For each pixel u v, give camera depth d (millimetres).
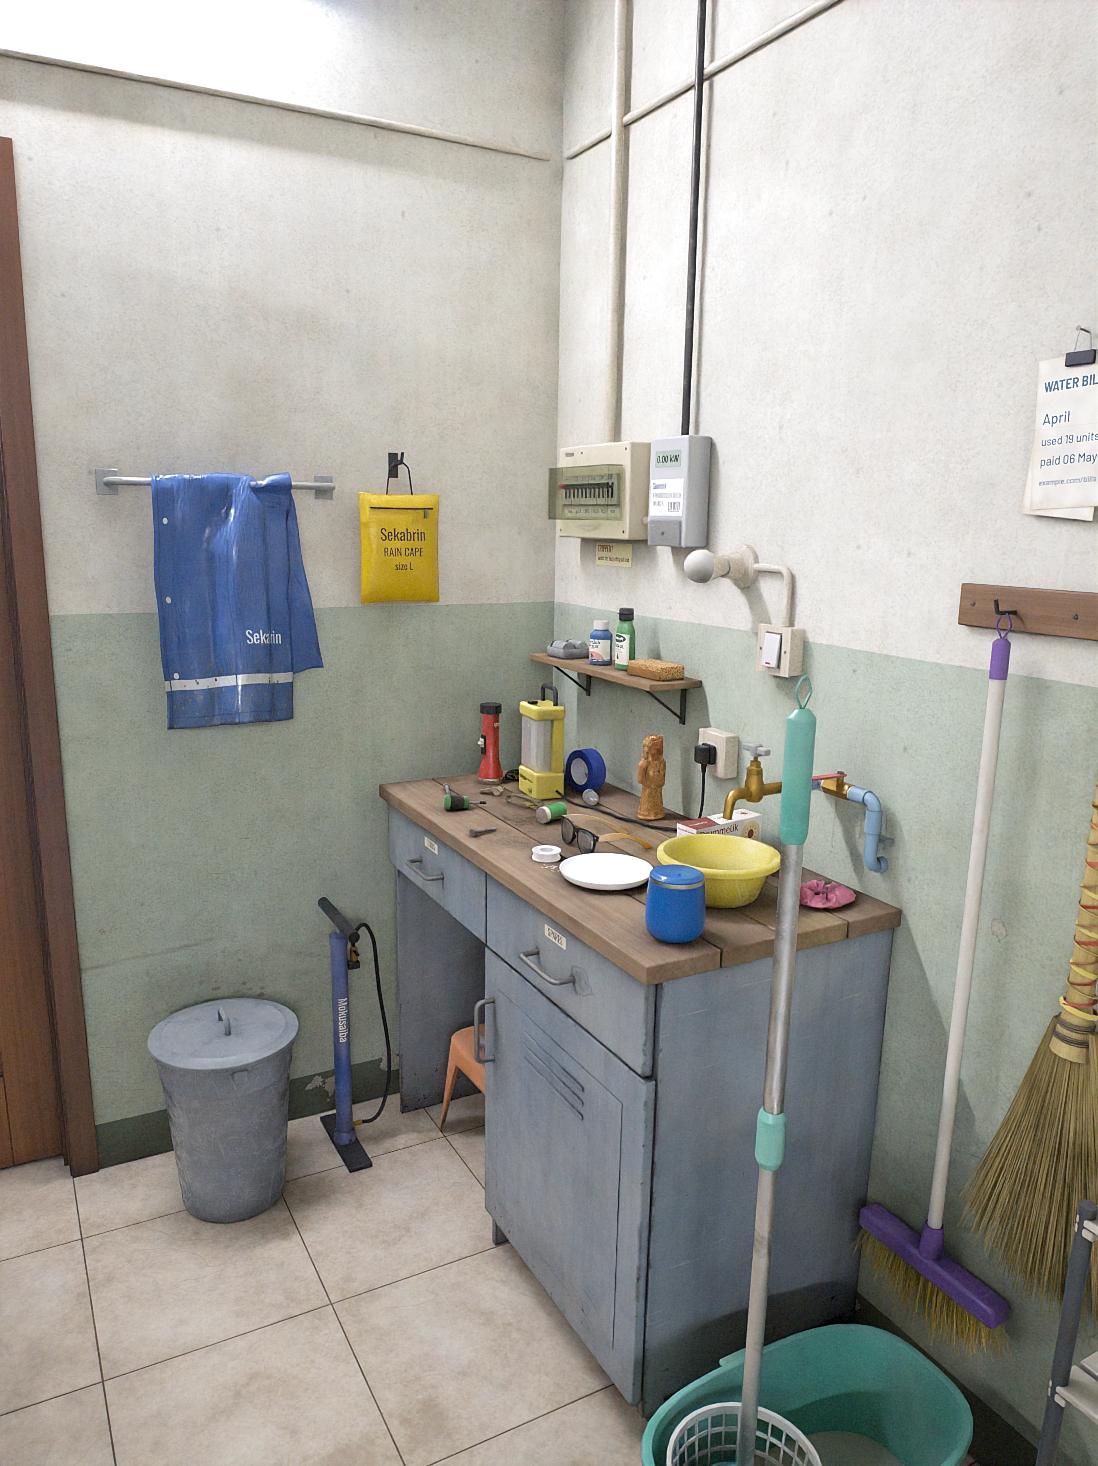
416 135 2164
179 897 2243
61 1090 2225
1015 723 1417
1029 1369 1483
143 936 2221
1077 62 1247
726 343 1884
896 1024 1662
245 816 2278
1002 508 1404
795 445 1750
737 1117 1555
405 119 2146
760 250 1781
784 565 1801
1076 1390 1113
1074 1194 1341
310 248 2108
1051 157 1290
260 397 2119
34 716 2021
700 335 1949
